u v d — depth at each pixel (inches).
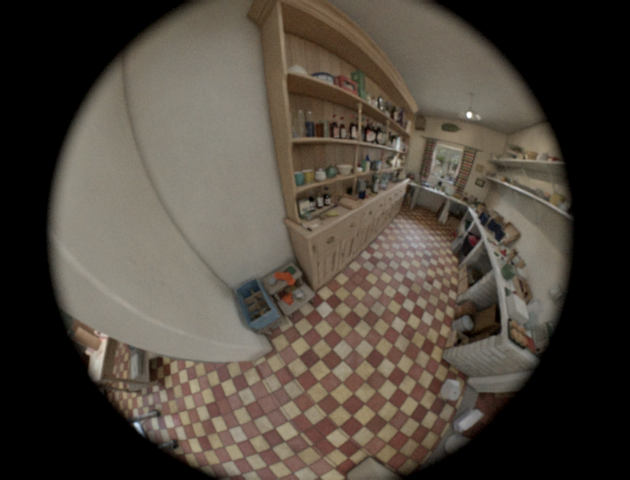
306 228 35.01
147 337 4.71
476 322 18.18
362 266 65.54
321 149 36.13
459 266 47.55
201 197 22.12
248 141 23.07
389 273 58.82
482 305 20.57
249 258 39.29
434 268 54.24
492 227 29.96
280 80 13.56
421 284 48.95
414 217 101.89
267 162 28.89
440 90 22.81
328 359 31.57
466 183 63.95
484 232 31.93
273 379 25.50
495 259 18.76
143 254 8.15
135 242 7.15
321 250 41.87
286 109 17.55
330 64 18.92
